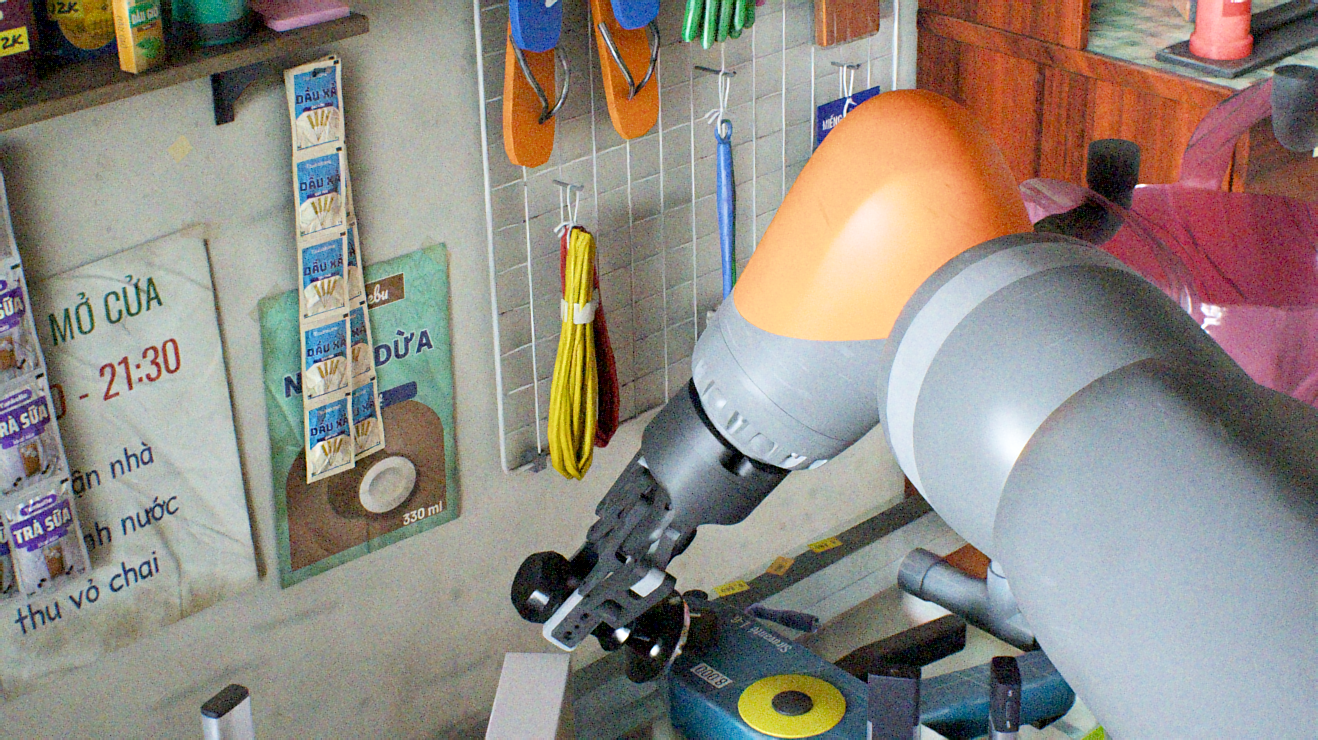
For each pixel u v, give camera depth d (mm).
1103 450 722
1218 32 2574
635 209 2604
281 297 2289
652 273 2657
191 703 2373
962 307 937
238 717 1126
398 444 2459
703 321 2745
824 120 2716
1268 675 648
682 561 2858
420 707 2612
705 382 1167
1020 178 2793
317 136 2237
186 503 2283
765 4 2648
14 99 1915
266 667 2430
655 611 1300
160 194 2153
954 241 1081
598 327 2545
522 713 1224
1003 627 1386
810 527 3020
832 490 3029
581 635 1249
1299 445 713
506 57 2356
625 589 1195
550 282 2546
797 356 1127
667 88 2560
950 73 2827
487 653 2662
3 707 2210
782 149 2748
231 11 2031
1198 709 662
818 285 1106
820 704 1275
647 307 2669
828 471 3010
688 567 2870
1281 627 652
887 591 3180
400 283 2391
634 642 1290
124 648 2290
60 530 2167
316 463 2373
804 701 1275
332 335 2332
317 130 2234
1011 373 896
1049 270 931
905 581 1441
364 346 2377
